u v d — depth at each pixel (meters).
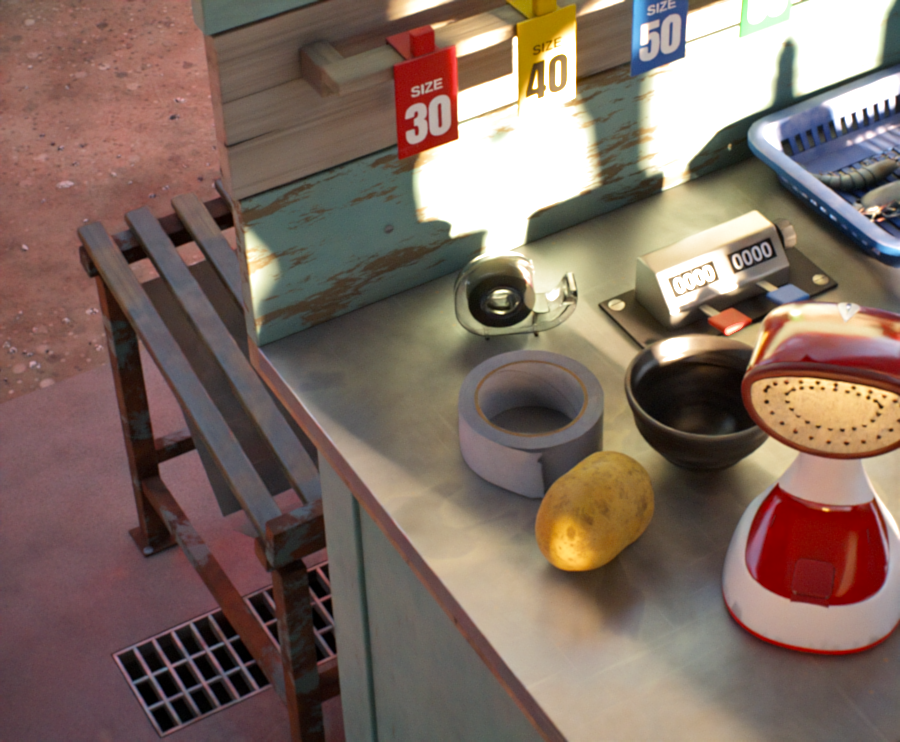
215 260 2.303
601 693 1.371
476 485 1.527
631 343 1.648
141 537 2.619
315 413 1.593
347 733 1.981
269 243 1.601
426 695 1.732
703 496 1.512
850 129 1.844
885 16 1.834
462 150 1.654
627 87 1.713
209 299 2.383
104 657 2.470
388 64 1.485
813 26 1.791
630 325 1.660
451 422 1.581
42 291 3.020
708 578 1.449
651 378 1.536
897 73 1.854
